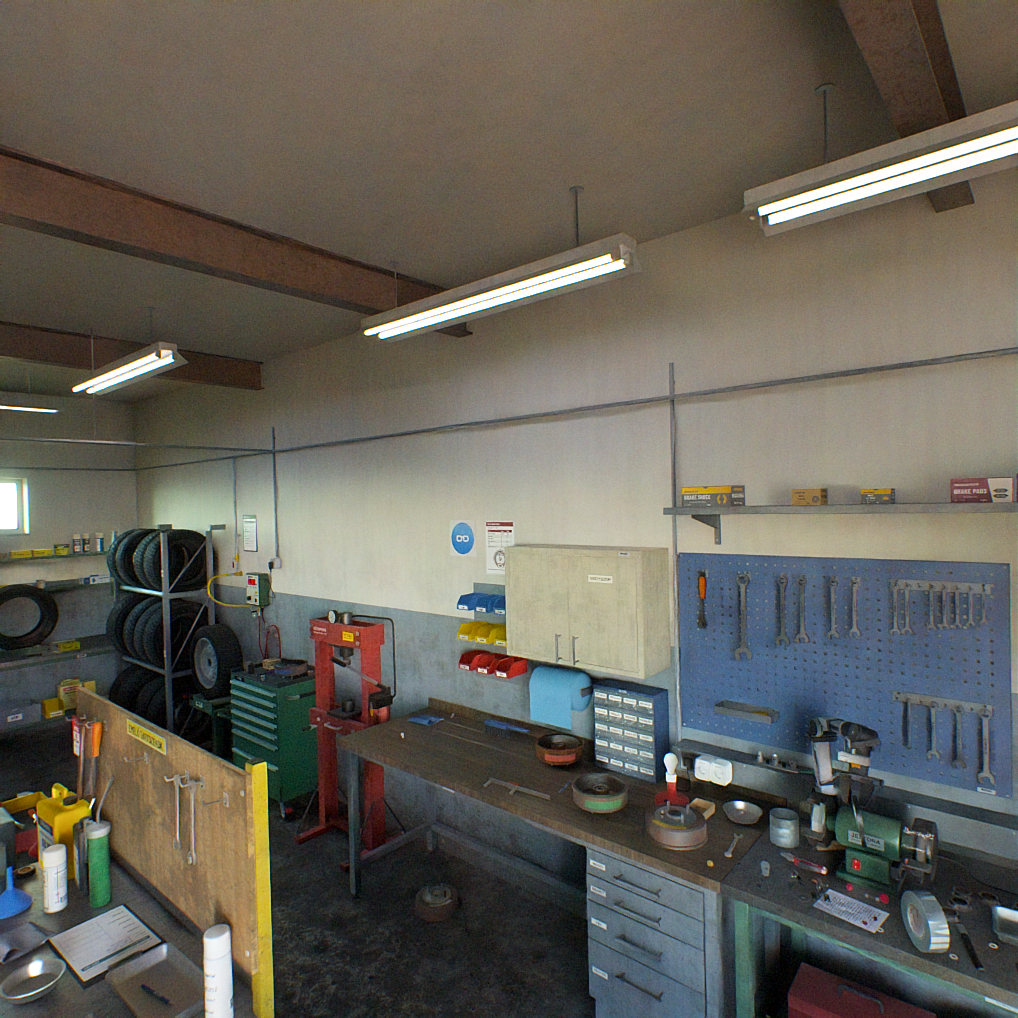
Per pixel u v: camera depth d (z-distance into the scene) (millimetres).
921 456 2352
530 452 3538
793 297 2625
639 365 3089
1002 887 2098
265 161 2261
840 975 2580
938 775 2327
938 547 2325
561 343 3382
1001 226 2183
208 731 5794
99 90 1859
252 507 5543
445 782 3027
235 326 4290
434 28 1649
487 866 3838
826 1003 2254
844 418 2514
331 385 4737
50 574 6619
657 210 2719
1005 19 1666
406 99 1935
